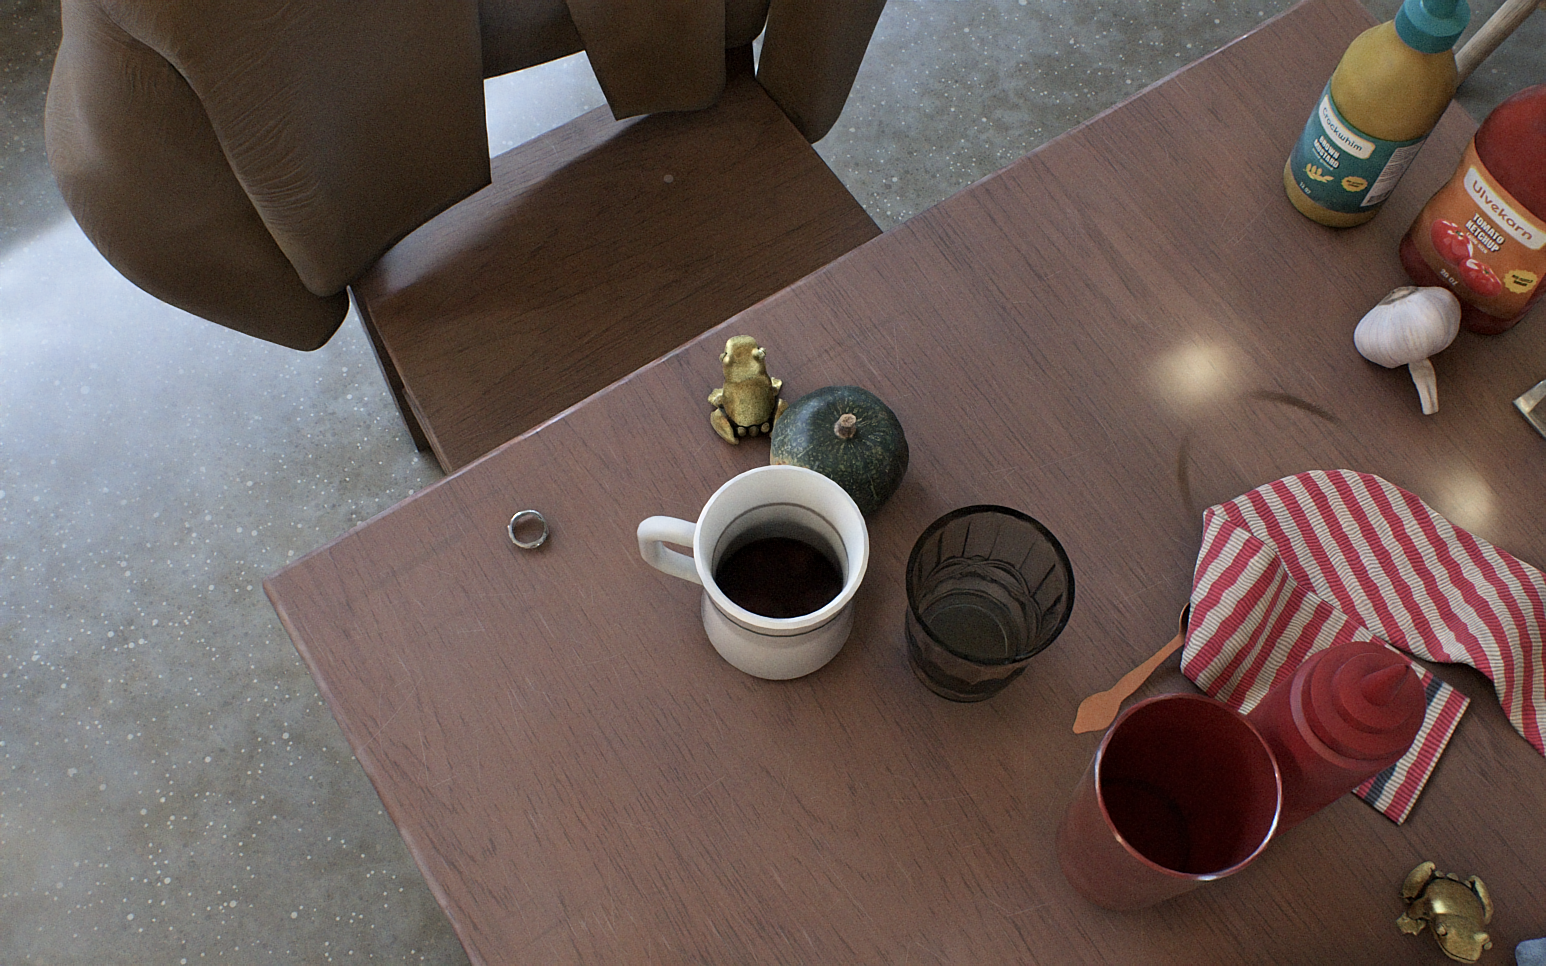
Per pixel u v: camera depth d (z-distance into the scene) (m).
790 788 0.810
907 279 0.928
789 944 0.780
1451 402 0.905
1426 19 0.808
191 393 1.719
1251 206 0.953
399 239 1.233
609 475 0.875
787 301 0.920
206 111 0.990
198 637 1.612
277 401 1.717
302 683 1.596
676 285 1.266
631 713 0.823
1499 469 0.889
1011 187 0.954
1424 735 0.825
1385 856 0.803
